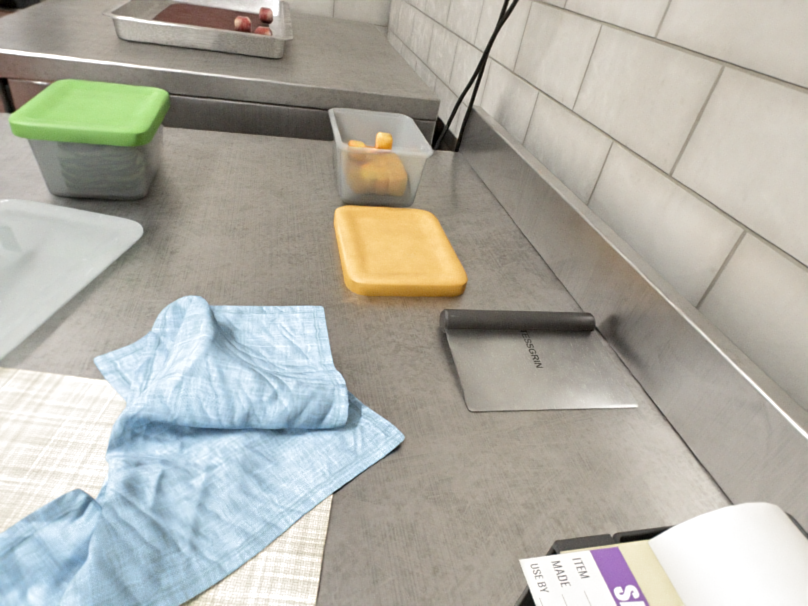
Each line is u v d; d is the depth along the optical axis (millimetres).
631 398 421
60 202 534
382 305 475
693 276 446
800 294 355
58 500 245
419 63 1291
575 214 534
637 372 442
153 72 789
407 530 298
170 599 242
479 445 358
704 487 359
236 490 291
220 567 261
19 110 503
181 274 465
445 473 335
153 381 324
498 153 718
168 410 305
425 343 440
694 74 446
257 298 454
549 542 306
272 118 869
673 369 402
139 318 409
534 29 721
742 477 343
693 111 447
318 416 336
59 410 326
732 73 409
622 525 324
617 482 351
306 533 286
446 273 519
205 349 331
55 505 244
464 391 395
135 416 301
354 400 372
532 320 461
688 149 452
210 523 273
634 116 520
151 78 793
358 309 464
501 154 709
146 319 409
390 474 327
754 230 389
